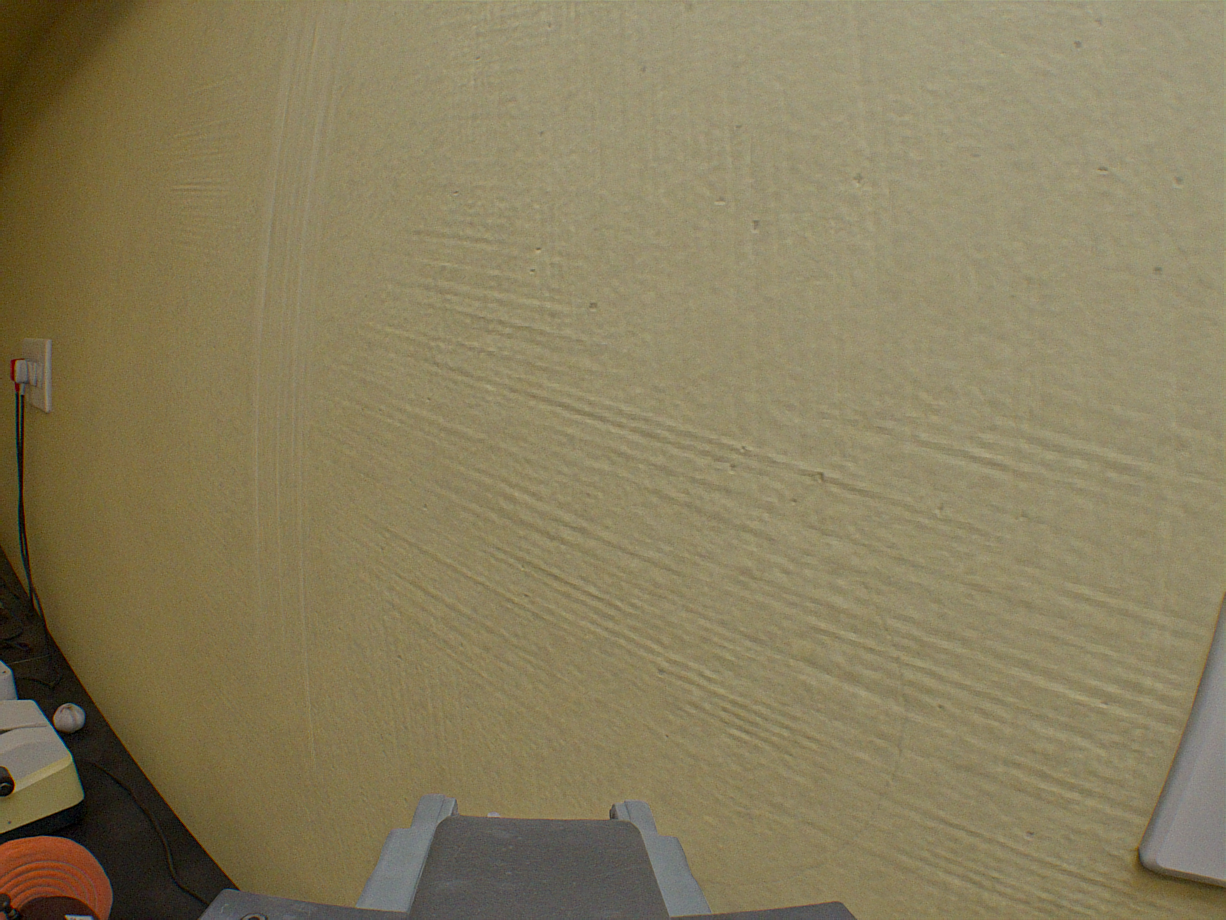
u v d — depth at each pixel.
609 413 0.282
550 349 0.297
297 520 0.427
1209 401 0.162
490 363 0.317
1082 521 0.187
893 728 0.225
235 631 0.505
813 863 0.244
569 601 0.302
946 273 0.205
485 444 0.323
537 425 0.304
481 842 0.084
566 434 0.296
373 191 0.361
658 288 0.265
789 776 0.249
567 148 0.284
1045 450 0.192
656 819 0.285
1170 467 0.170
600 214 0.277
